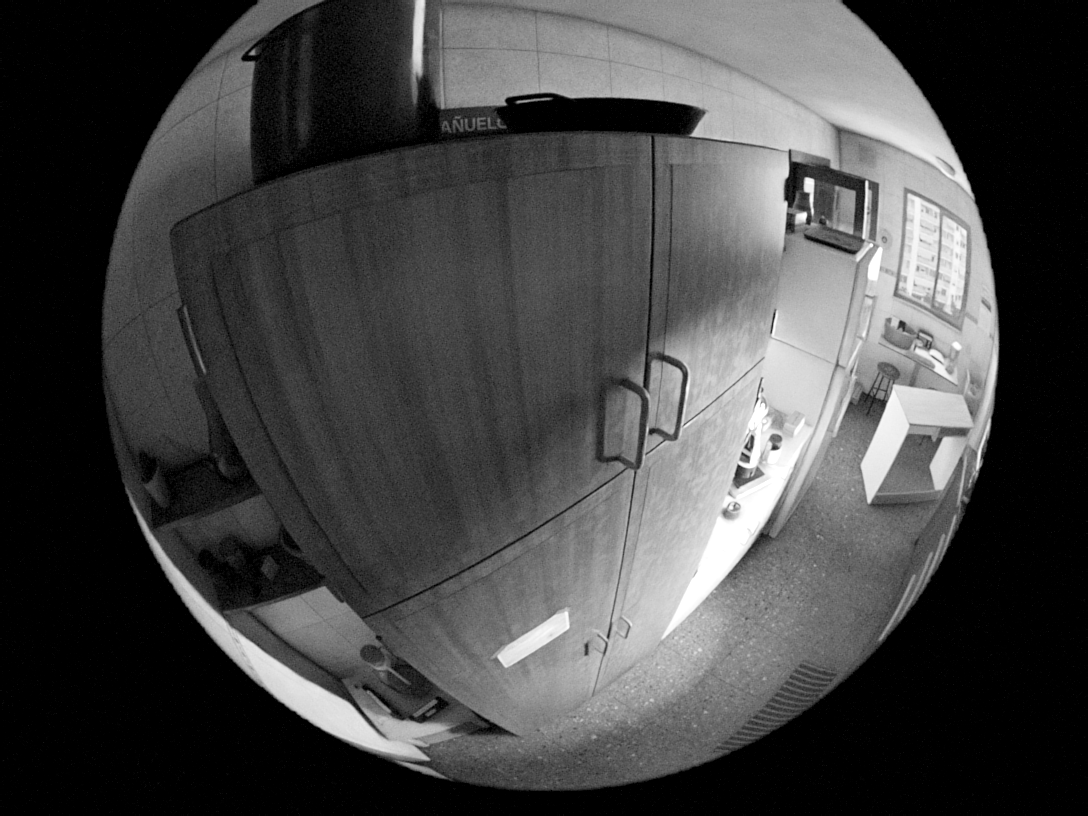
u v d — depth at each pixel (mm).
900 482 2131
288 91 267
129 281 394
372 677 1079
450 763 864
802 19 482
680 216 420
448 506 349
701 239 460
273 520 782
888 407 2138
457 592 402
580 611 643
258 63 253
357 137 317
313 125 292
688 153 396
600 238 356
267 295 201
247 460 216
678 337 495
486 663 520
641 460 467
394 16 277
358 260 233
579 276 356
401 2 274
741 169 476
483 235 284
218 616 480
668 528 737
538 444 397
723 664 1399
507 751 1022
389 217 236
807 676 1078
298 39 238
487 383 332
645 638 1169
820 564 1800
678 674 1410
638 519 622
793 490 1869
